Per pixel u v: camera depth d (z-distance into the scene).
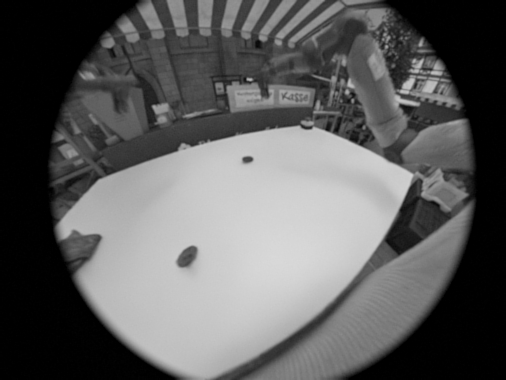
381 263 0.627
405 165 1.725
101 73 0.080
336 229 0.204
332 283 0.134
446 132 0.087
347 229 0.200
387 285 0.075
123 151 0.526
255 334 0.094
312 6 0.808
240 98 0.749
